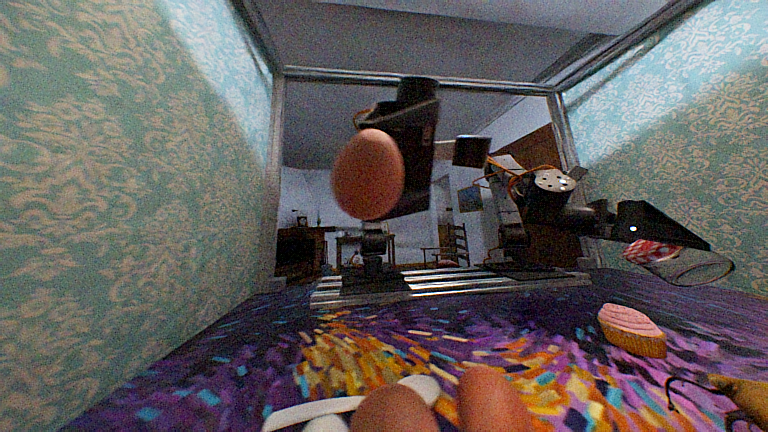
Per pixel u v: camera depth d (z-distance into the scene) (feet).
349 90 5.892
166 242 0.927
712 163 1.552
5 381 0.499
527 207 1.331
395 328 1.086
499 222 1.995
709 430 0.527
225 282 1.340
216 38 1.282
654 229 0.945
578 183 2.399
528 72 5.397
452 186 10.855
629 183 2.024
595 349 0.862
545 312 1.213
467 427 0.453
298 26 3.940
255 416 0.607
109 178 0.715
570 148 2.494
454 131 8.813
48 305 0.570
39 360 0.553
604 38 4.162
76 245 0.629
